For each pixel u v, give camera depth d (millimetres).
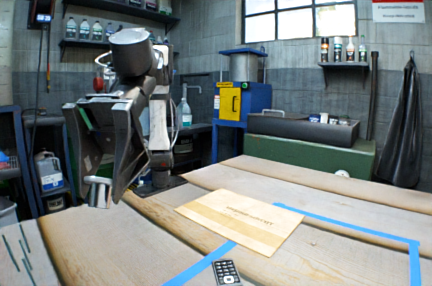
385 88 1386
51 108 1858
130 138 254
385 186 730
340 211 576
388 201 608
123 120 237
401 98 1231
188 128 2175
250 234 483
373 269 336
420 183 1280
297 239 462
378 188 716
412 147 1228
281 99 1968
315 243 442
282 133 1441
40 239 392
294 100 1889
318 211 585
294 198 674
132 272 350
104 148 306
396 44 1275
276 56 1930
